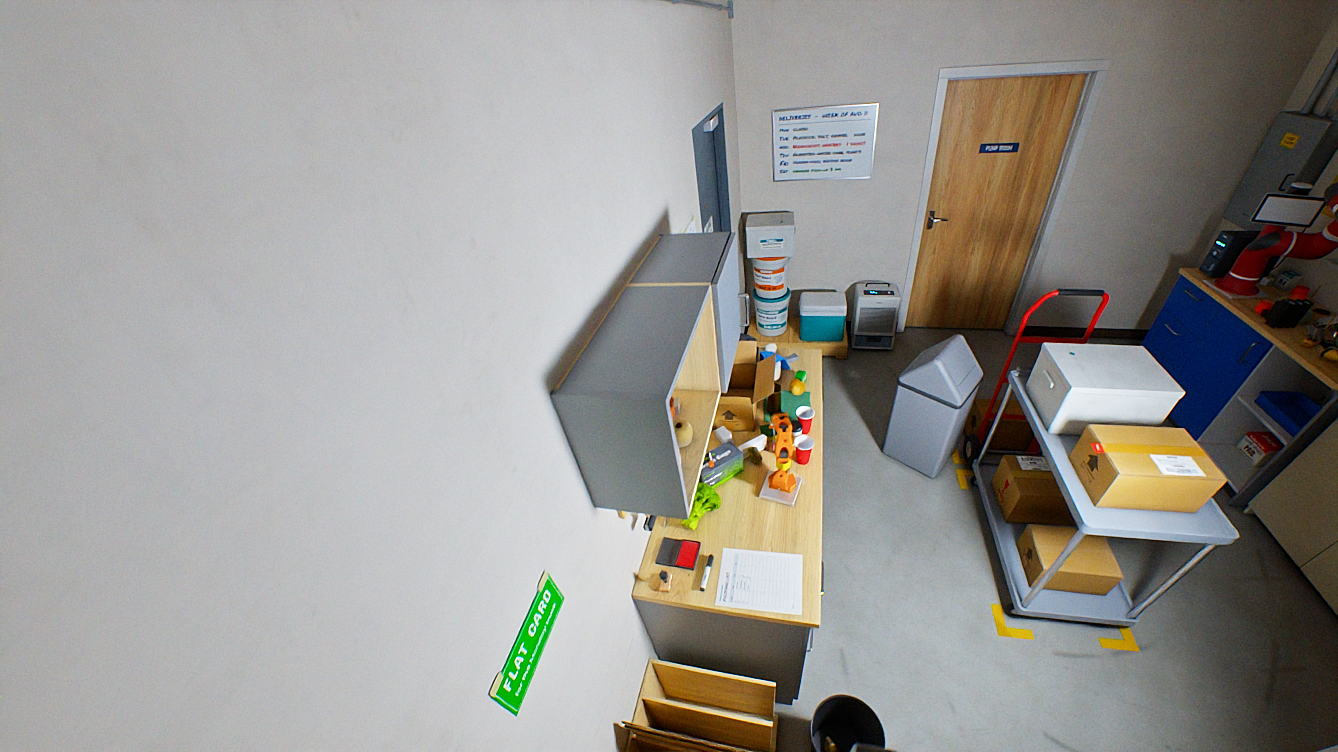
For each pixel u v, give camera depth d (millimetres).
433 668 661
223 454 393
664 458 1016
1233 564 2077
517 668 878
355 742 528
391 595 586
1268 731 1568
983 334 3860
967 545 2404
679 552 1618
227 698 394
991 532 2440
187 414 364
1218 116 2533
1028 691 1832
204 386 376
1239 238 2386
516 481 867
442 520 678
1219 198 2794
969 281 3682
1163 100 2563
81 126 288
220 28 363
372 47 510
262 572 427
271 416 434
